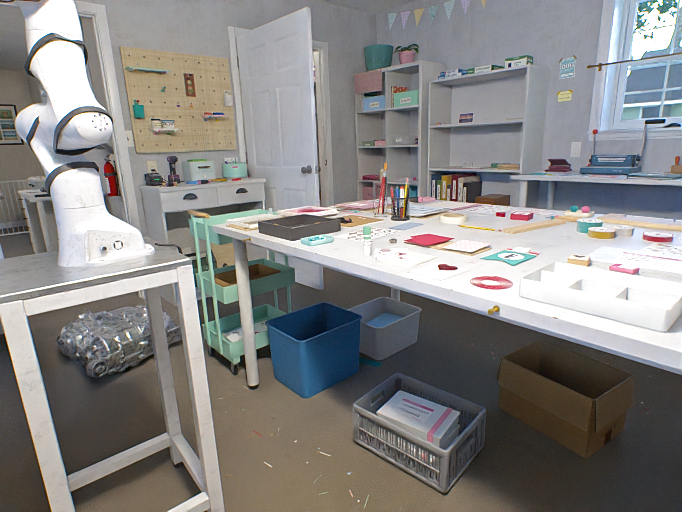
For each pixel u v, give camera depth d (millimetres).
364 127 4456
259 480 1439
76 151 1010
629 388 1545
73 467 1531
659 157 2820
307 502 1343
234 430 1700
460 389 1922
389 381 1722
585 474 1413
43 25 903
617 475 1404
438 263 1116
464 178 3636
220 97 3379
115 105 2916
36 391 881
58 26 915
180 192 2903
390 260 1150
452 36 3777
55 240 4633
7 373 2215
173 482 1445
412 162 4394
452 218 1641
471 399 1845
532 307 806
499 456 1507
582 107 3107
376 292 3215
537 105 3193
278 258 3617
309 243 1355
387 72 3977
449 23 3775
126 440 1664
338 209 2048
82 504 1368
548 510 1282
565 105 3191
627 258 1066
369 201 2263
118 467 1371
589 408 1429
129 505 1357
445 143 3948
